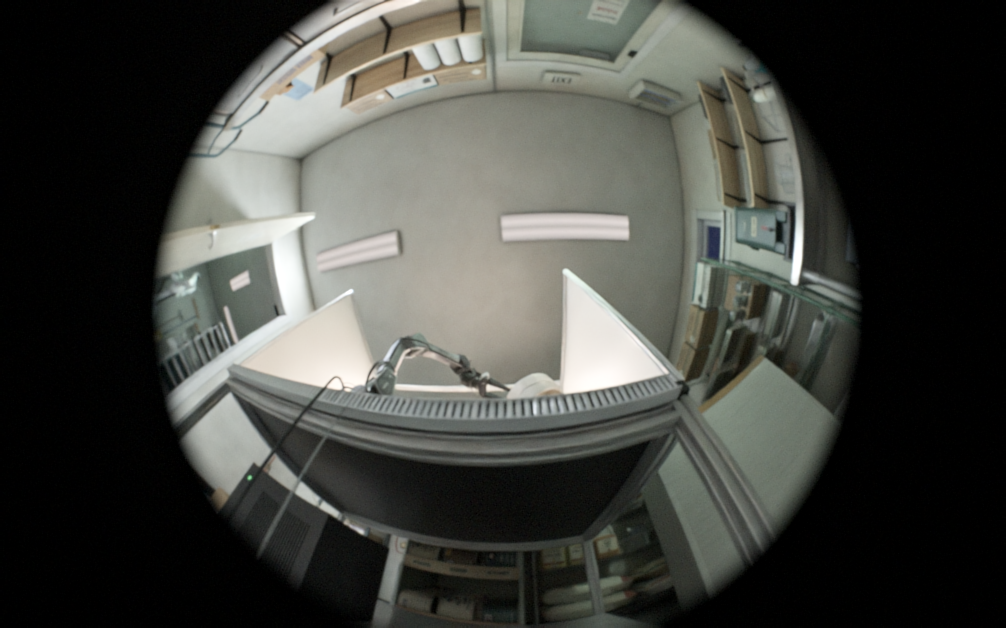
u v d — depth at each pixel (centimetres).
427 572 66.1
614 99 144.0
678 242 199.1
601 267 211.8
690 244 187.2
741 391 52.5
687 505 33.5
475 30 48.6
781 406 31.9
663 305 224.9
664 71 72.5
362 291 219.3
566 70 108.1
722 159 89.2
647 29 36.3
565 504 45.2
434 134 165.5
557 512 47.8
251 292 215.1
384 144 165.0
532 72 115.5
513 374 252.6
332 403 30.0
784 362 67.6
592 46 70.8
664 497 45.3
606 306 74.5
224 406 63.8
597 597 29.9
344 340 125.4
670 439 29.5
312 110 84.3
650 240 200.4
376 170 175.0
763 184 65.1
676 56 49.4
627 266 210.8
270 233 110.5
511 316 229.0
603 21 45.2
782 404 32.0
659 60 62.1
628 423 30.1
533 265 211.9
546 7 41.5
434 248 205.9
